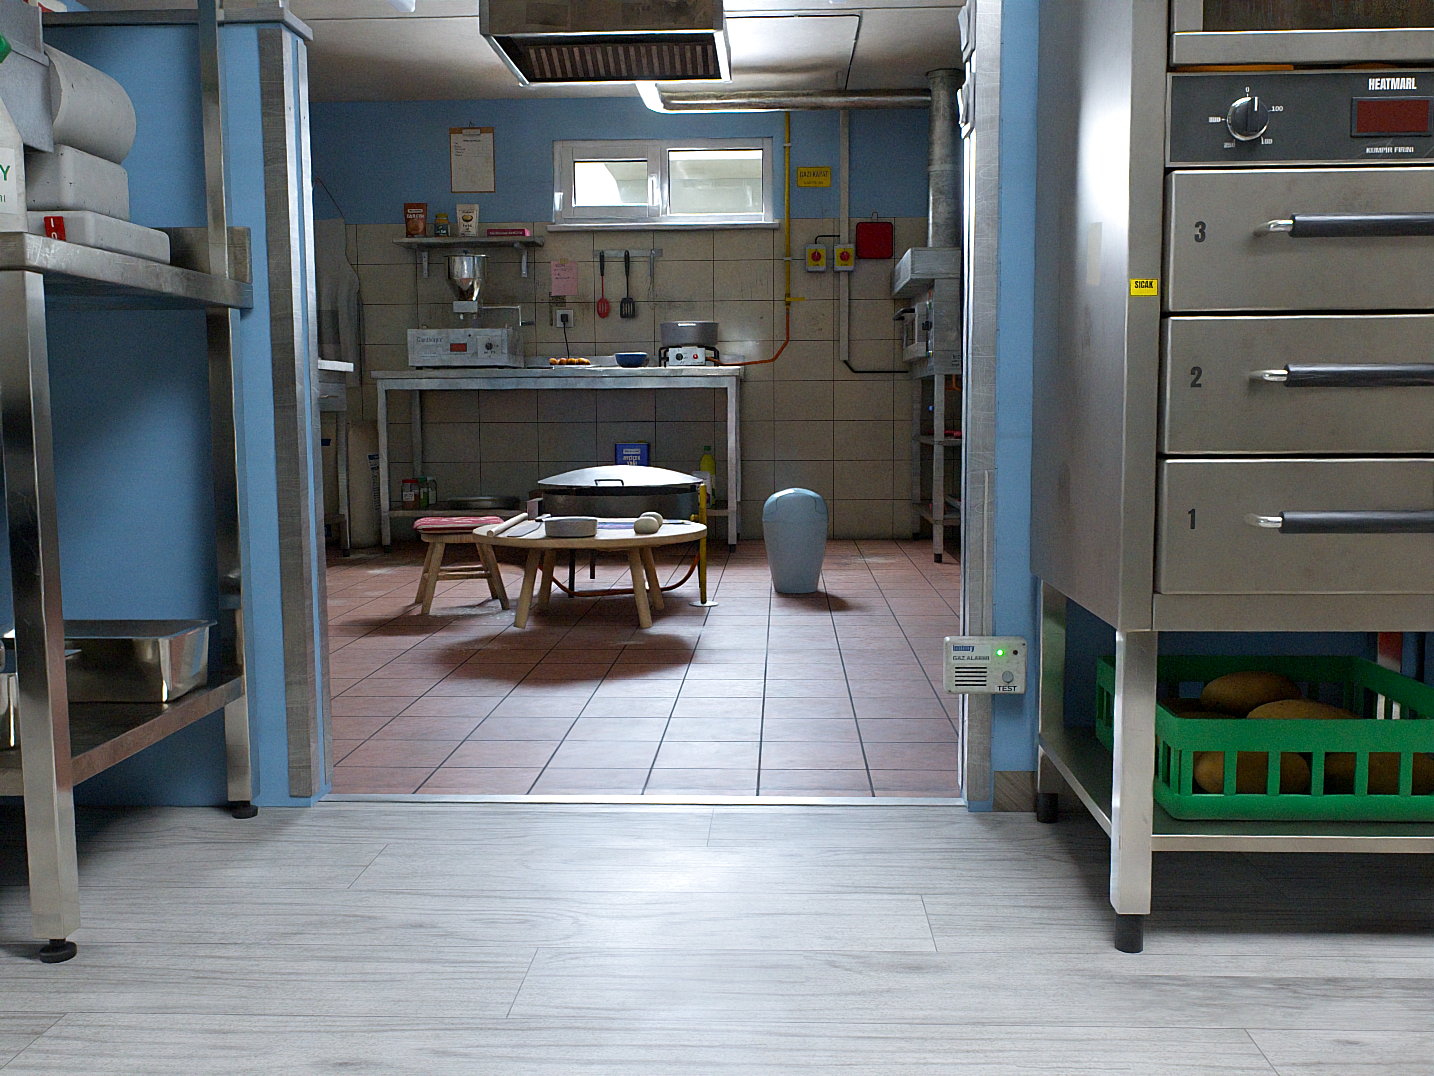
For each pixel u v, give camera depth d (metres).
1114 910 1.728
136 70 2.090
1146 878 1.578
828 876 1.861
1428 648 2.055
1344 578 1.500
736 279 6.518
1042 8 1.979
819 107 6.055
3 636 1.999
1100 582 1.625
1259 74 1.470
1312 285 1.469
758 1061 1.335
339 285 6.586
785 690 3.087
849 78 6.120
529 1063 1.334
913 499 6.510
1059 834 2.036
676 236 6.510
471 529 4.288
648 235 6.515
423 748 2.579
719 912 1.730
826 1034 1.392
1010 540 2.104
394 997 1.486
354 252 6.587
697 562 4.479
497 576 4.357
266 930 1.680
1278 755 1.608
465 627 4.011
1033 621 2.116
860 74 6.048
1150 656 1.551
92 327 2.135
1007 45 2.028
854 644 3.680
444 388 6.014
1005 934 1.652
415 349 6.092
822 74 6.044
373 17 5.122
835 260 6.414
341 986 1.516
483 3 4.297
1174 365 1.484
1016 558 2.107
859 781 2.332
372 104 6.510
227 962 1.584
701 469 6.297
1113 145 1.556
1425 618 1.522
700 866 1.905
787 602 4.482
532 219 6.532
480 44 5.510
